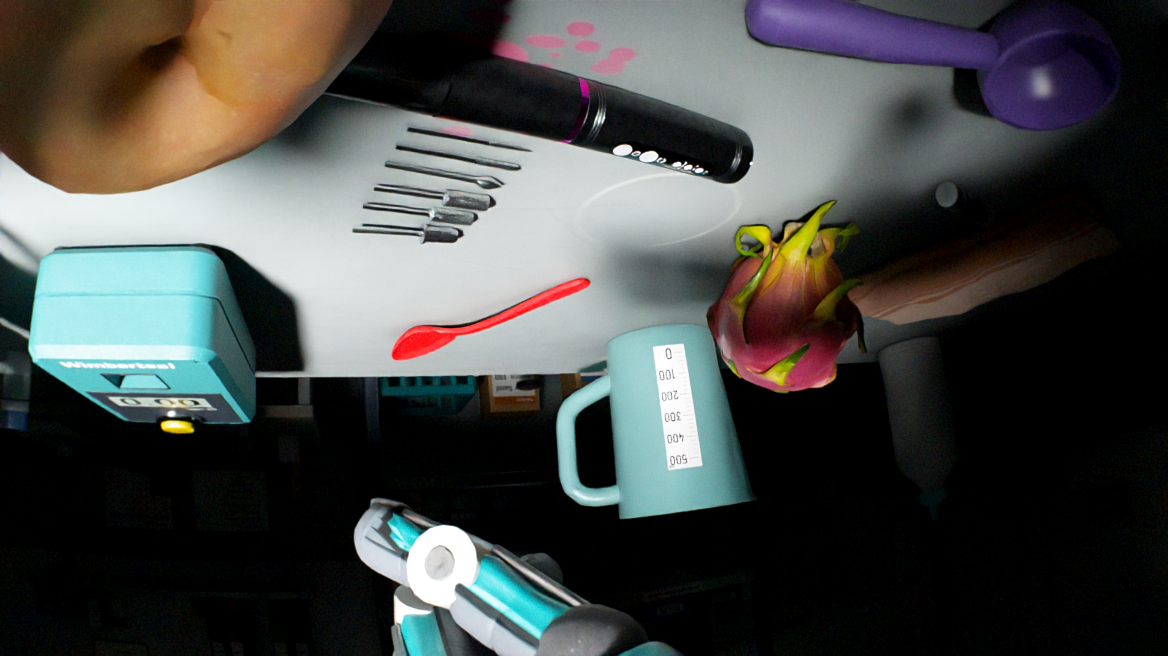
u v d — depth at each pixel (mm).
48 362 217
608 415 2408
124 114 70
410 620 89
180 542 1743
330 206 249
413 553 84
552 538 2199
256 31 67
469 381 1839
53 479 1610
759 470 2564
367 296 351
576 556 2207
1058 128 175
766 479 2564
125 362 231
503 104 171
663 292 401
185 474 1727
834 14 149
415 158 226
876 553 2657
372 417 1678
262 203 237
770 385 335
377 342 436
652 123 195
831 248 300
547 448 2291
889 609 2599
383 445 2094
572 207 279
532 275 351
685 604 1863
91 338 220
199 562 1748
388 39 153
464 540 82
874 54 155
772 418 2659
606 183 262
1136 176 275
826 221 319
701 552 2365
